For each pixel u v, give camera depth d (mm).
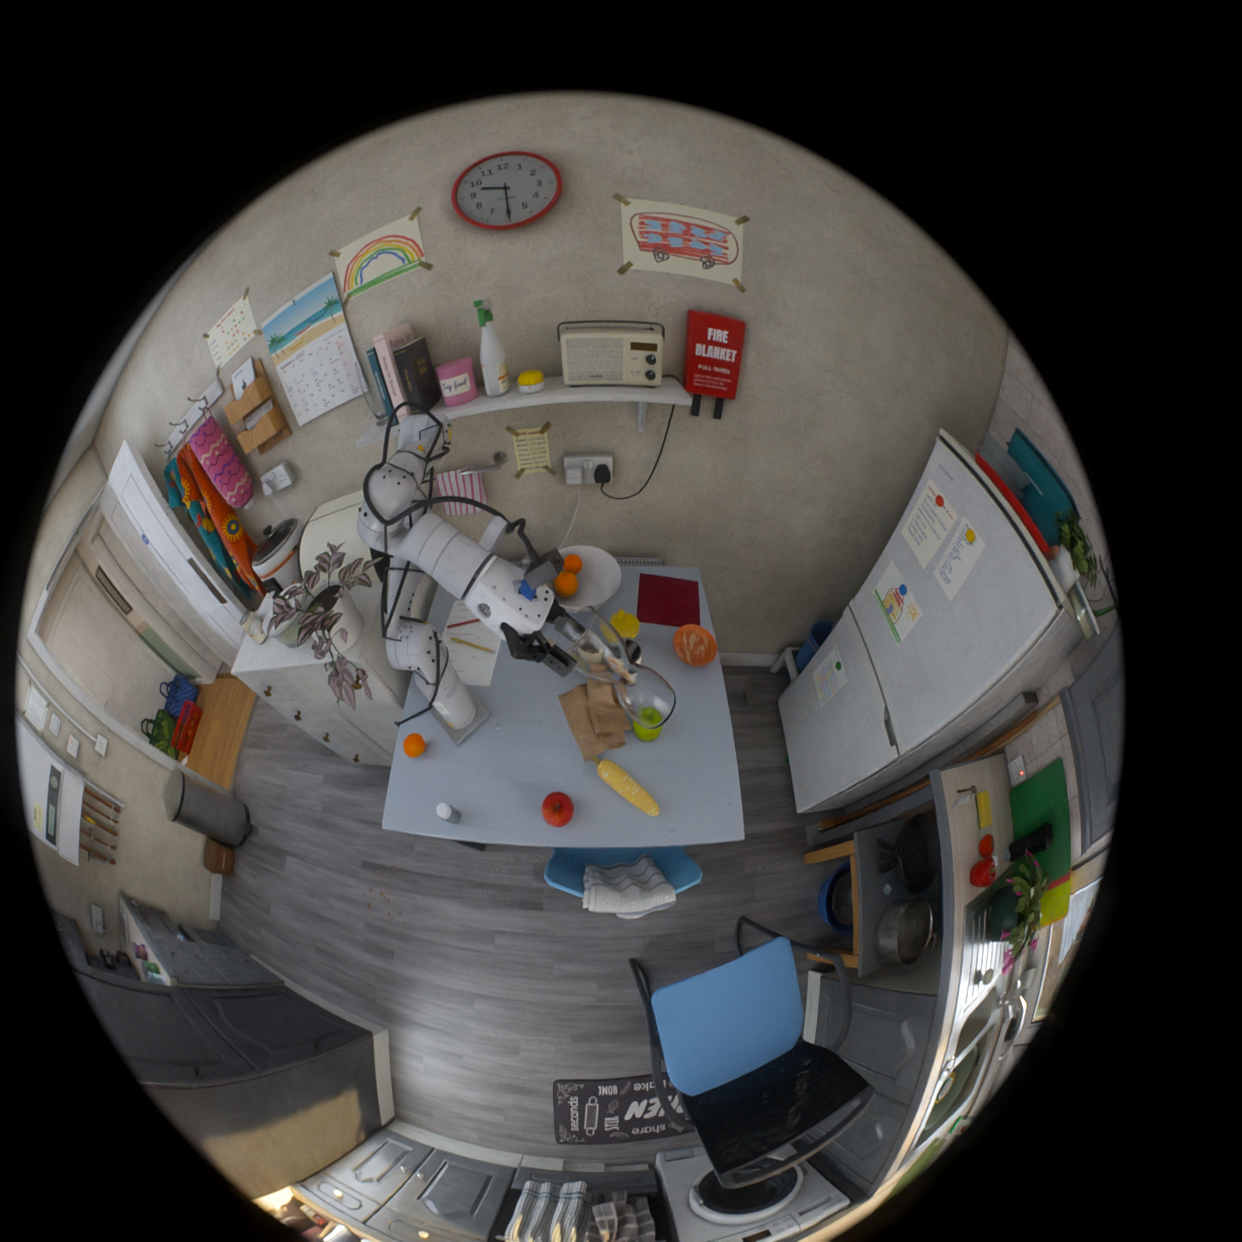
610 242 368
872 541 983
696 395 700
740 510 1025
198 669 1943
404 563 597
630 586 1099
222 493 682
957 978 293
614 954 1248
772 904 1257
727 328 504
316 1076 548
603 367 589
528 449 902
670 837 762
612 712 900
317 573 762
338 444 795
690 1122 454
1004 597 295
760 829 1416
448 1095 930
